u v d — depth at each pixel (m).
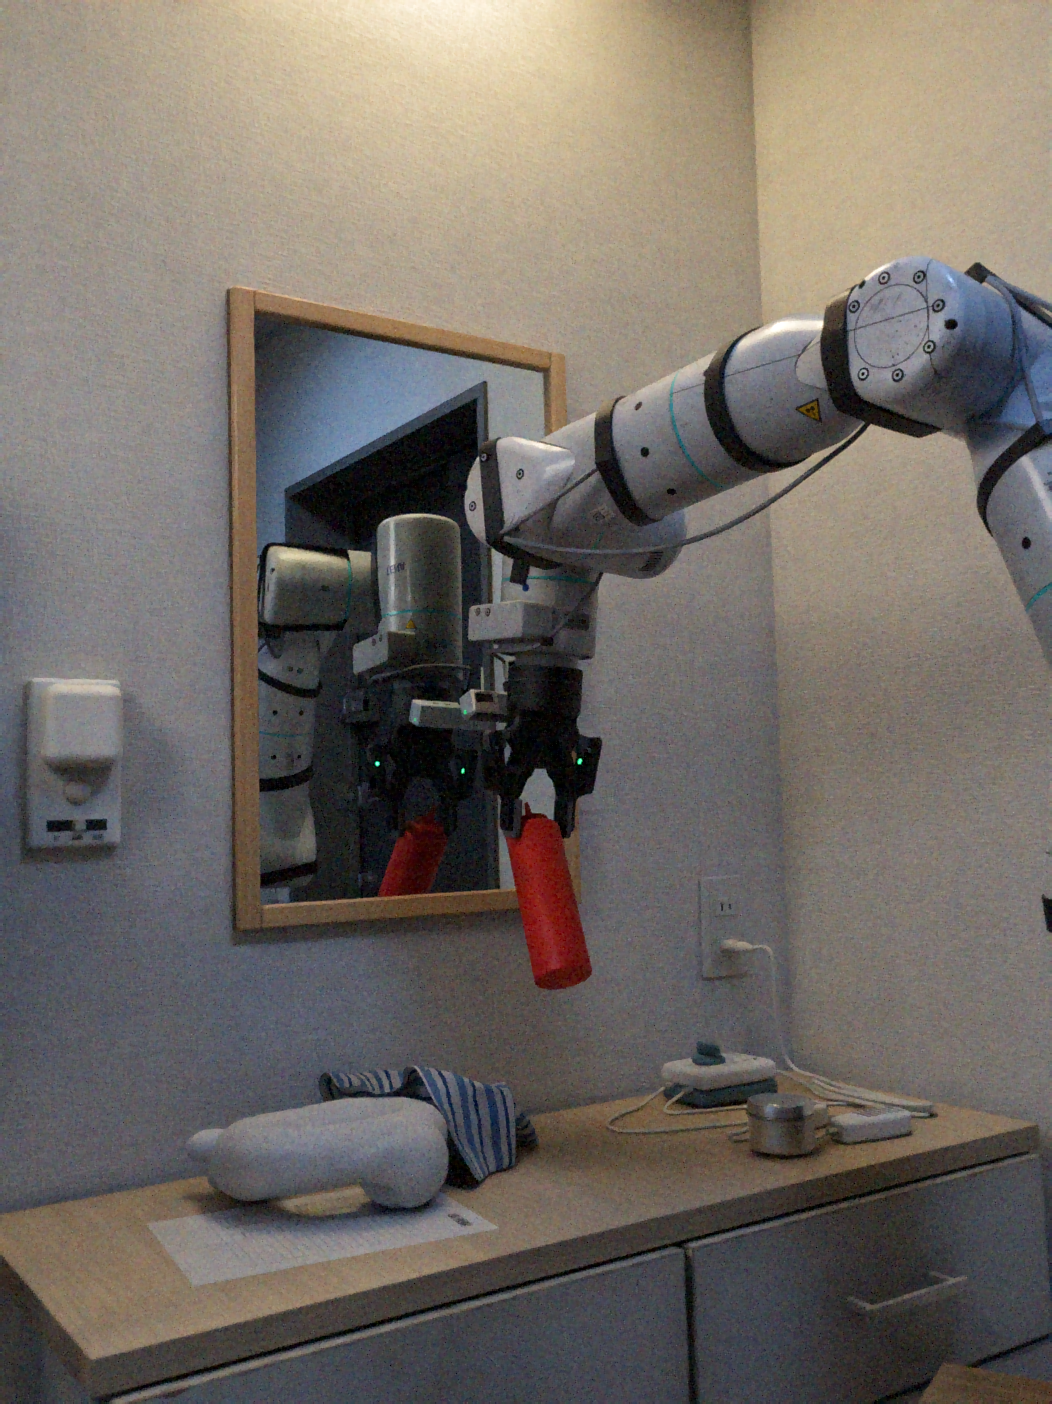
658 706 1.581
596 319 1.576
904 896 1.514
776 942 1.655
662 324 1.634
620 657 1.555
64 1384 0.888
